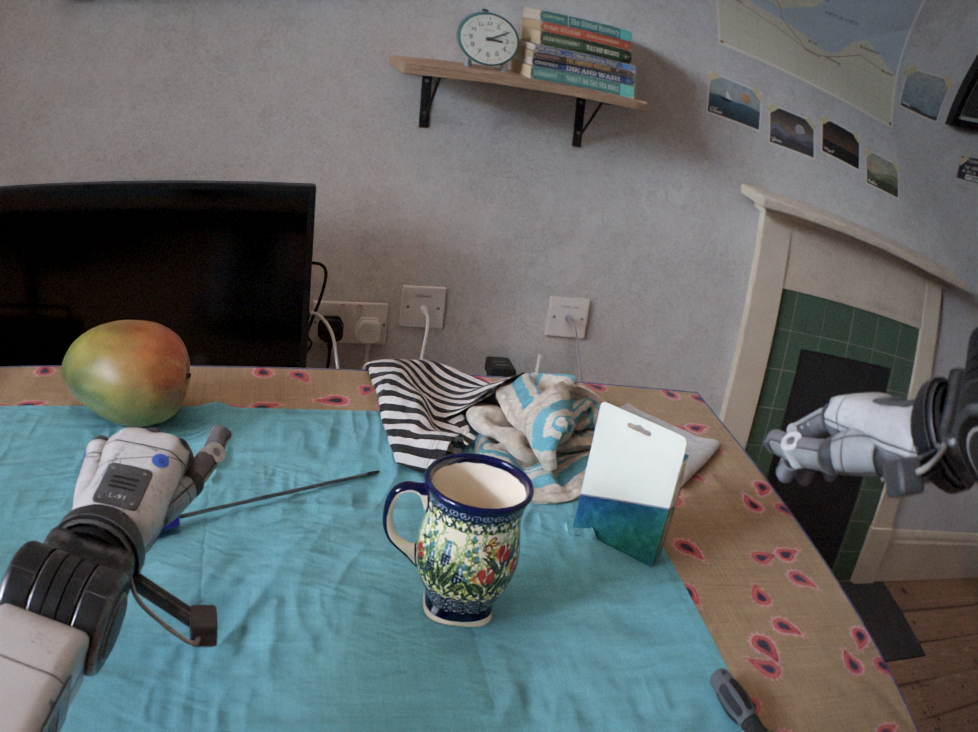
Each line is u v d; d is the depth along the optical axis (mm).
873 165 1523
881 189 1558
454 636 787
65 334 1595
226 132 1561
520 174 1619
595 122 1551
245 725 694
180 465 693
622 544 895
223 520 914
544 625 803
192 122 1546
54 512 914
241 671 742
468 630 794
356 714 708
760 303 1744
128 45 1449
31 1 1373
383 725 700
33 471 976
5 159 1560
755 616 823
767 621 817
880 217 1607
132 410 997
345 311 1763
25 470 977
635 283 1750
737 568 887
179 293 1557
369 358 1837
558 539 912
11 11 1380
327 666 751
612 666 761
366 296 1760
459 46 1399
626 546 892
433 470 763
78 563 571
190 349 1619
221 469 989
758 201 1545
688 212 1654
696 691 736
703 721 706
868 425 442
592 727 701
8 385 1146
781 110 1487
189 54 1468
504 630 796
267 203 1468
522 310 1784
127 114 1529
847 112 1450
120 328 1009
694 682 745
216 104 1528
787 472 555
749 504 994
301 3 1417
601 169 1609
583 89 1365
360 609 812
